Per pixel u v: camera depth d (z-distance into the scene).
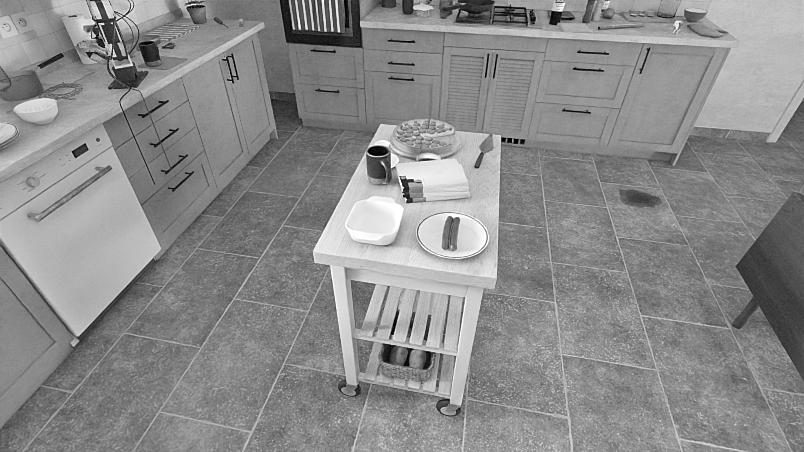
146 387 1.790
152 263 2.324
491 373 1.841
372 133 3.608
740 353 1.920
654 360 1.894
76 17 2.140
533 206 2.793
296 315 2.088
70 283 1.786
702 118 3.492
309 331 2.014
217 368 1.860
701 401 1.742
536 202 2.828
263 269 2.337
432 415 1.696
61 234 1.717
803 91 3.214
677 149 3.116
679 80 2.835
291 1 2.936
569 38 2.769
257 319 2.069
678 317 2.079
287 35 3.157
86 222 1.824
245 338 1.983
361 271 1.263
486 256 1.141
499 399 1.749
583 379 1.819
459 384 1.512
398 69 3.167
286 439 1.623
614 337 1.988
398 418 1.686
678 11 3.062
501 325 2.041
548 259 2.400
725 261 2.387
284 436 1.631
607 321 2.060
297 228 2.615
